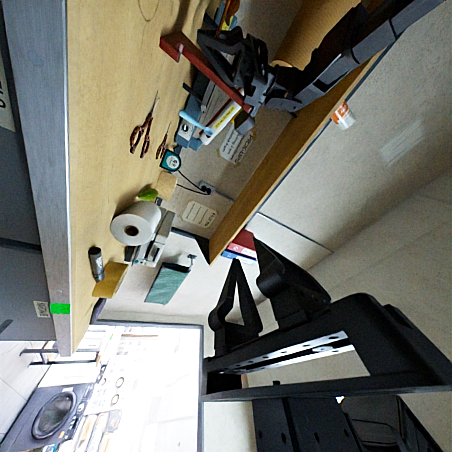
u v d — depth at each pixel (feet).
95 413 13.833
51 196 0.466
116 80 0.458
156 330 21.144
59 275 0.691
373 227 4.425
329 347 0.220
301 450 0.180
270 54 1.983
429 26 2.025
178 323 6.475
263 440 0.213
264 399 0.236
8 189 0.497
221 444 4.541
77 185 0.481
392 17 0.483
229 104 1.757
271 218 3.820
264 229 4.036
